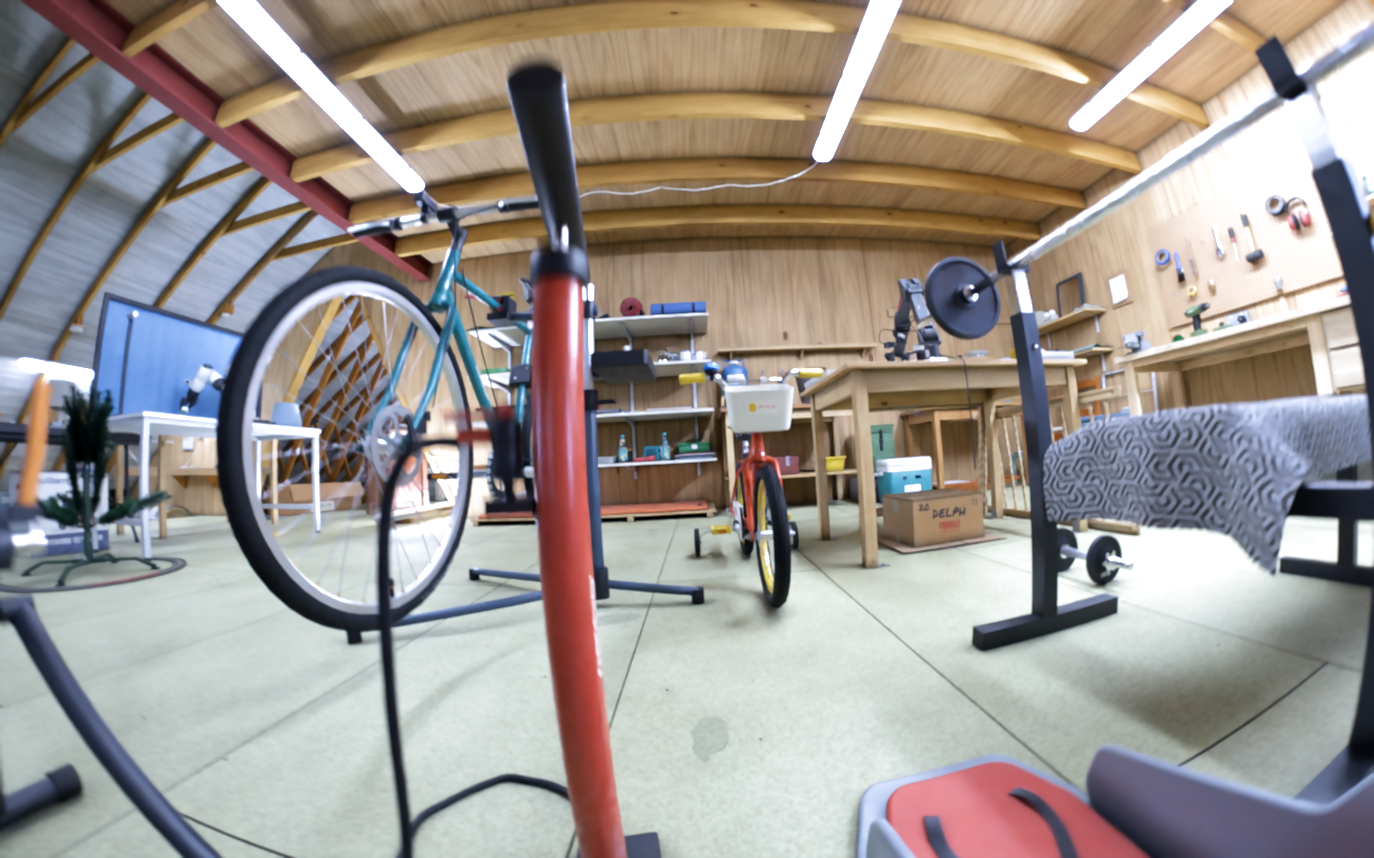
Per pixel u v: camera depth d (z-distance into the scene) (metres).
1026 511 1.953
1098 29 1.449
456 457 3.588
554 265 0.270
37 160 1.001
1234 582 0.718
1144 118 1.967
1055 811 0.305
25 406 1.665
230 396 0.392
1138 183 0.488
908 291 1.698
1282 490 0.283
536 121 0.187
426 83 1.760
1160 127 2.005
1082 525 1.504
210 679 0.553
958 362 1.487
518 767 0.494
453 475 1.120
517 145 2.388
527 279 1.473
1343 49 0.164
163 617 0.769
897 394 2.109
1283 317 1.221
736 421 1.230
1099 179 2.703
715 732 0.589
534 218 3.246
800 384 3.306
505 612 1.154
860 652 0.821
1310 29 0.910
